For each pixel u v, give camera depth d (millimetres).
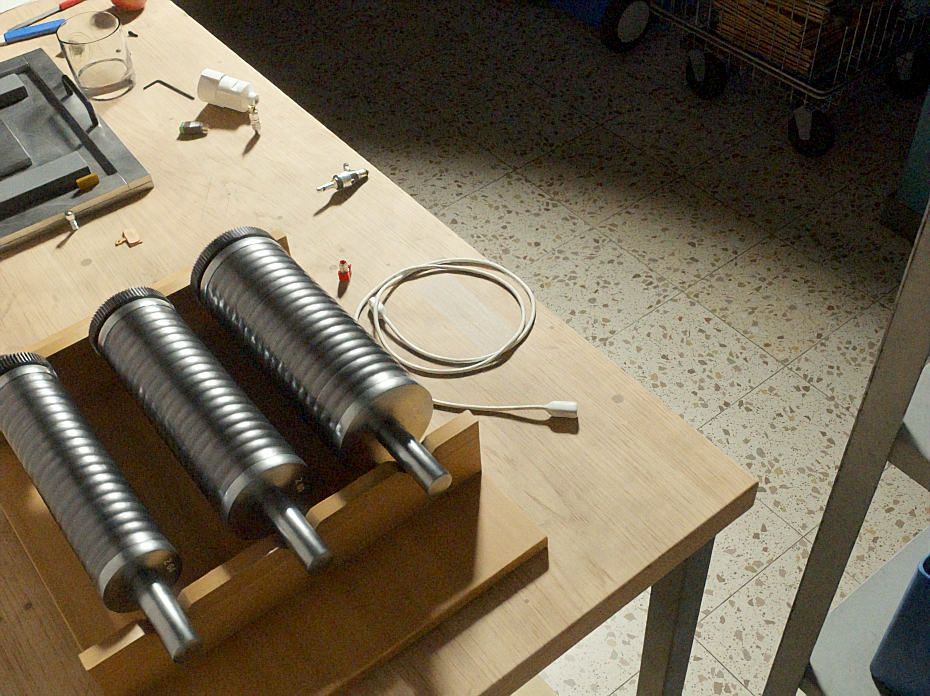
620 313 2352
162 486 955
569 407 994
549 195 2650
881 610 1227
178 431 877
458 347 1073
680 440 976
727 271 2425
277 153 1319
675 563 922
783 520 1959
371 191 1256
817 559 1038
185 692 818
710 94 2859
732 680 1753
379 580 876
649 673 1210
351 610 858
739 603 1848
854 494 940
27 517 940
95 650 769
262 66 3142
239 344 981
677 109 2872
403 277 1145
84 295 1159
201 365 914
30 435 880
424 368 1050
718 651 1789
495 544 893
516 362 1055
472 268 1154
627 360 2255
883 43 2703
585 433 988
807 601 1090
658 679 1197
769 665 1767
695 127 2811
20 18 1592
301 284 966
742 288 2384
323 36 3240
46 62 1462
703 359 2244
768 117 2823
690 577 1033
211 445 852
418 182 2717
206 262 1004
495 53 3118
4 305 1156
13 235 1212
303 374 902
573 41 3139
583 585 879
